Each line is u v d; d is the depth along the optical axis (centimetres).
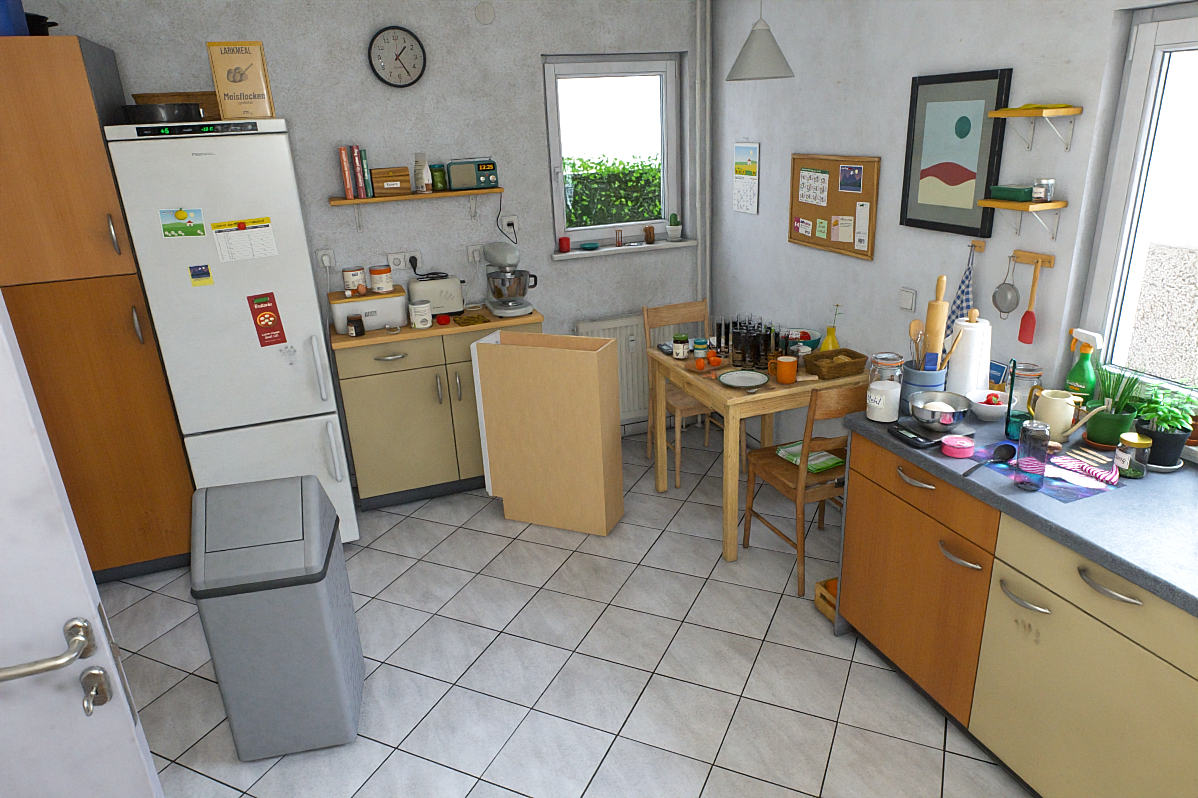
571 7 375.0
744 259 409.3
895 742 230.9
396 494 388.7
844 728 237.0
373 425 367.3
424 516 378.4
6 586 114.0
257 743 232.6
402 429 372.8
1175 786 163.4
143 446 316.0
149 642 293.9
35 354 292.6
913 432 228.6
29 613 116.3
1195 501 186.2
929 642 230.4
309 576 217.2
